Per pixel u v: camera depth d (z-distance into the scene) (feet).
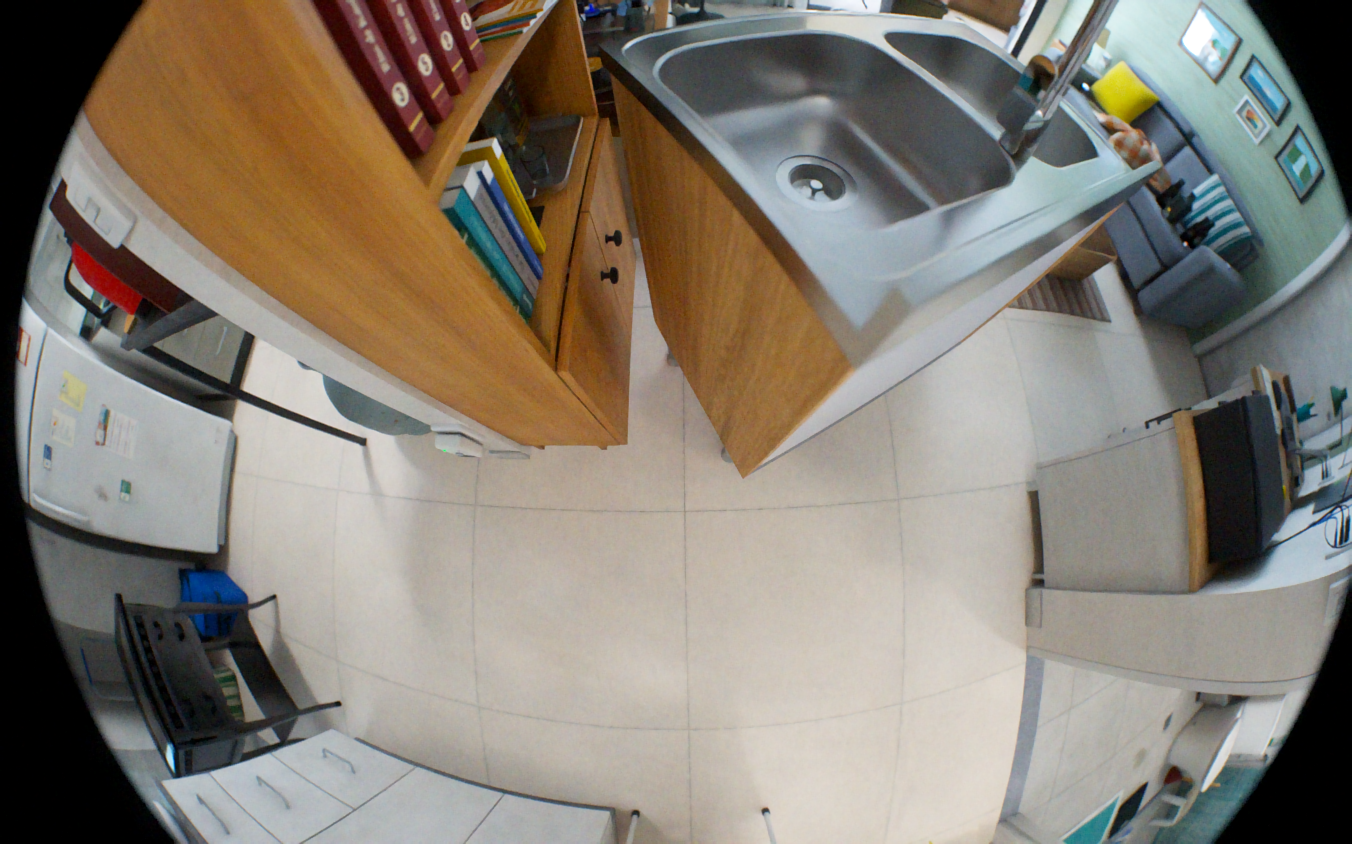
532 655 2.951
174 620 1.215
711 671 2.937
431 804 1.750
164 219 0.368
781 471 3.470
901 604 3.075
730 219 1.091
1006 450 3.495
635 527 3.325
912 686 2.815
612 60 1.181
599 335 2.336
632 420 3.615
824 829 2.340
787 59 1.407
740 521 3.340
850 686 2.855
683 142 1.072
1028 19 5.269
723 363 1.958
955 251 0.866
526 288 1.671
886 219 1.459
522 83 1.904
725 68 1.355
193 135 0.261
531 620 3.052
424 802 1.741
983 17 8.123
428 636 2.945
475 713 2.727
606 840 1.930
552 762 2.610
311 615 2.878
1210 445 1.288
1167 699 2.112
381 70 0.563
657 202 1.649
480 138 2.198
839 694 2.836
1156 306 3.557
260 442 3.495
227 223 0.532
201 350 2.836
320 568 3.065
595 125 2.220
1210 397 3.593
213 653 2.386
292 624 2.806
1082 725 2.364
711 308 1.701
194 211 0.431
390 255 0.852
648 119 1.227
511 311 1.268
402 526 3.270
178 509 2.164
